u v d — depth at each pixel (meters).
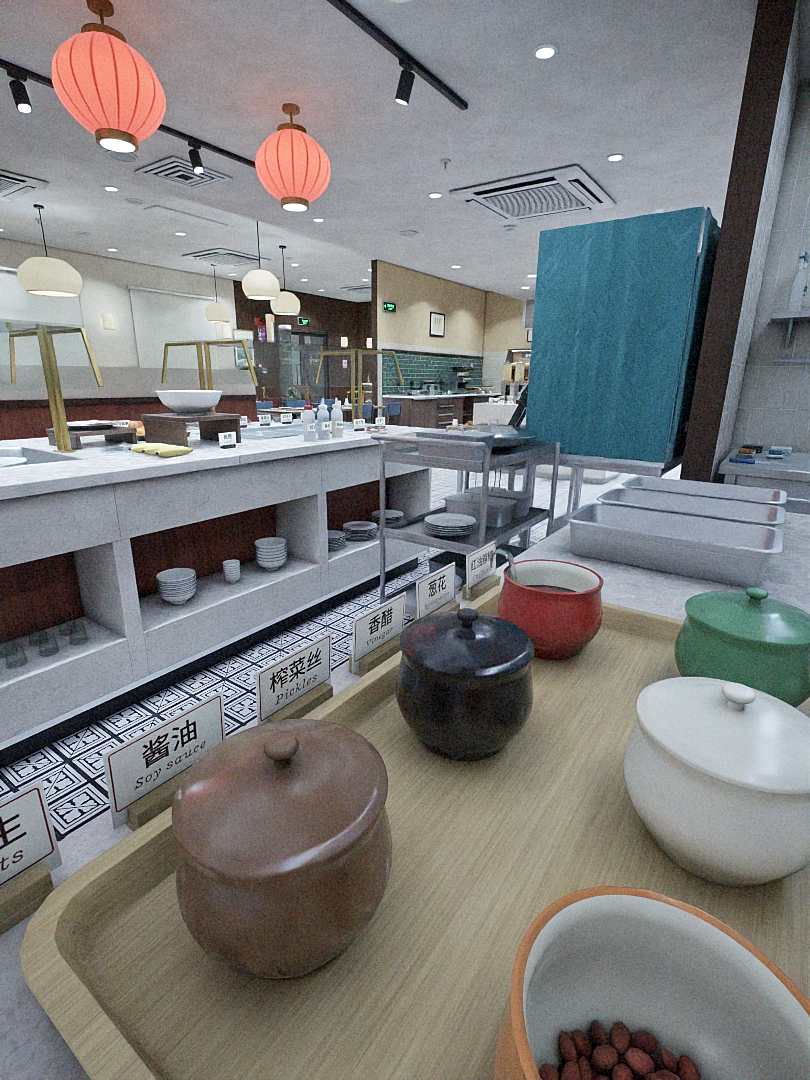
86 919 0.292
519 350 10.809
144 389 4.163
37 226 6.647
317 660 0.494
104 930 0.296
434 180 3.696
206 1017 0.257
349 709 0.469
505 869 0.336
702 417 2.289
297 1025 0.254
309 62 2.324
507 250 5.687
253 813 0.251
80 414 3.819
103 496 1.738
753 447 2.596
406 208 4.315
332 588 2.772
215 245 7.511
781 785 0.284
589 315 2.401
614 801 0.391
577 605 0.553
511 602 0.581
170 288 9.238
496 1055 0.202
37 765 1.703
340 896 0.250
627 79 2.426
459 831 0.364
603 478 6.339
